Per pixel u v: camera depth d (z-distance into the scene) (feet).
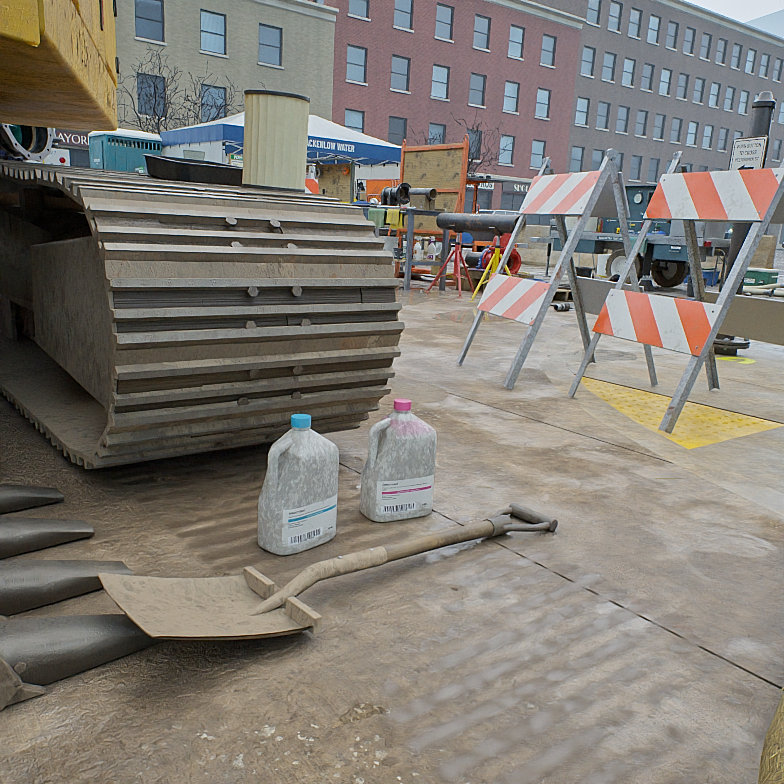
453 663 4.095
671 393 11.521
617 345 16.195
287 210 6.721
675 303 9.581
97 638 3.862
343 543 5.528
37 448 7.289
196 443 6.386
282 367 6.324
